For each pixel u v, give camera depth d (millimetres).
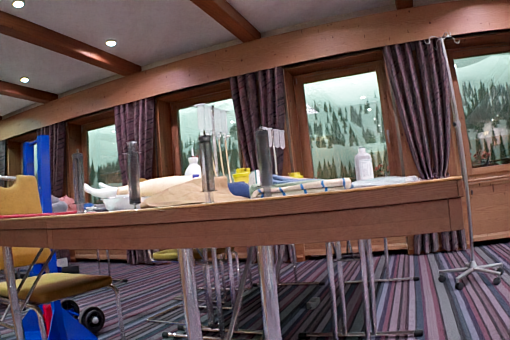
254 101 4548
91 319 2092
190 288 649
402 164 3953
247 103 4600
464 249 3547
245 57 4541
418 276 2885
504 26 3443
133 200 745
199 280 3747
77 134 6066
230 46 4626
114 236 649
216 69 4680
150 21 4057
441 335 1622
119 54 4837
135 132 5124
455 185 451
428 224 464
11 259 899
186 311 646
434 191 461
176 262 2291
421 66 3831
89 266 5165
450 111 3823
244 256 4599
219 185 900
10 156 6582
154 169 5171
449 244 3695
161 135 5214
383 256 4022
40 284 1386
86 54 4331
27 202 1708
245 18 4262
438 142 3771
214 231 576
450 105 3825
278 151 4343
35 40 3678
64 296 1317
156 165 5162
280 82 4429
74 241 687
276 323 590
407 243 3922
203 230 583
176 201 761
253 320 2294
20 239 784
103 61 4615
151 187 1335
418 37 3802
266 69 4457
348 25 4094
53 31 3842
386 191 484
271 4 3980
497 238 3551
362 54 4209
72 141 5946
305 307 2469
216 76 4674
